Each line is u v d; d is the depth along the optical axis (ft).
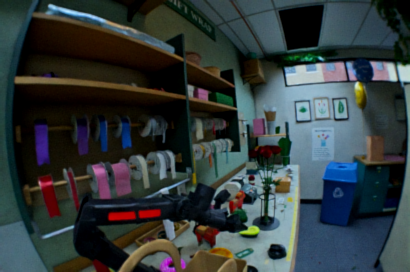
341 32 4.645
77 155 1.703
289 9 4.064
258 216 2.975
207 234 2.209
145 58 2.142
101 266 1.175
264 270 1.571
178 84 2.553
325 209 5.911
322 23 4.403
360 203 5.116
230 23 5.342
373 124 5.696
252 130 8.670
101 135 1.572
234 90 4.406
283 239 2.111
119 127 1.835
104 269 1.193
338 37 5.123
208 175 4.545
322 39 5.696
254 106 9.370
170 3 3.148
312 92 7.502
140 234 2.462
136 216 1.033
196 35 4.228
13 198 0.923
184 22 3.730
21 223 0.934
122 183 1.719
